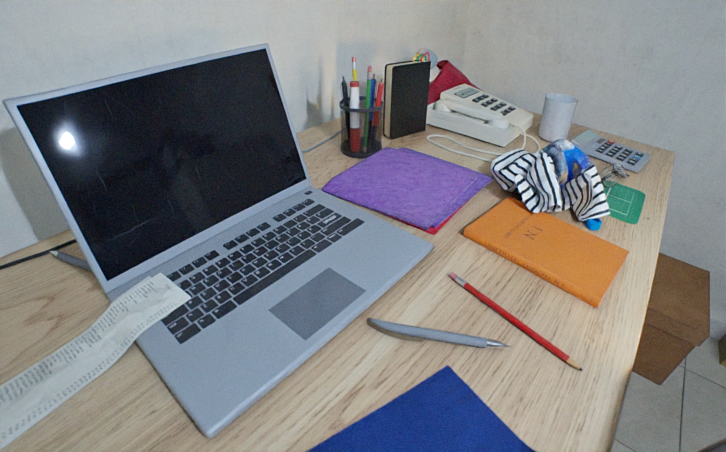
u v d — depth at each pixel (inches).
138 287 15.92
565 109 29.20
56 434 10.97
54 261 18.15
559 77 47.62
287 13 29.95
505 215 20.83
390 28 40.48
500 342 13.95
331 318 14.85
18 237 20.90
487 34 51.60
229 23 26.50
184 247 18.11
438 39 48.54
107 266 15.53
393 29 40.93
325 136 31.66
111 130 15.31
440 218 20.96
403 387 12.82
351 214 20.99
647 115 42.28
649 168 27.49
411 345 14.35
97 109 14.83
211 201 18.98
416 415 11.87
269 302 15.53
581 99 46.91
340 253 18.21
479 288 16.88
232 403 11.69
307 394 12.59
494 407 12.05
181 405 12.02
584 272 16.80
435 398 12.38
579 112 47.82
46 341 13.95
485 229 19.73
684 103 39.21
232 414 11.41
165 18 22.89
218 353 13.33
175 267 17.23
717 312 45.63
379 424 11.63
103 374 12.84
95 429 11.14
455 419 11.71
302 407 12.17
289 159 22.26
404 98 29.73
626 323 14.82
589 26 42.41
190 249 18.38
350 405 12.25
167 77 16.86
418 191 23.09
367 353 14.05
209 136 18.65
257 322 14.62
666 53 38.41
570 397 12.18
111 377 12.75
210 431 10.88
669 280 41.96
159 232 17.16
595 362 13.32
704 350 45.25
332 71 36.52
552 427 11.33
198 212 18.52
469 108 31.20
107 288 15.58
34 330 14.40
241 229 19.81
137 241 16.44
